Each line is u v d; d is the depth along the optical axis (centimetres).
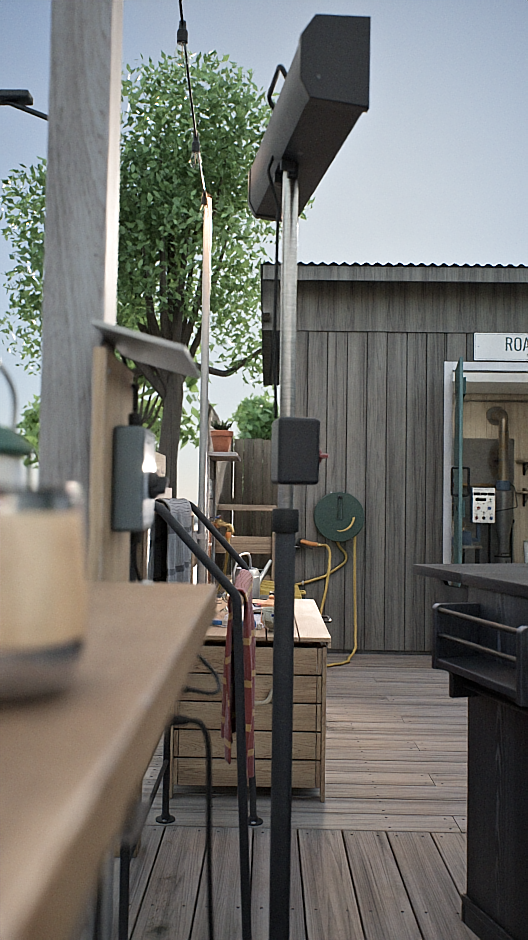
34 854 22.4
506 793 183.9
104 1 116.1
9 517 37.7
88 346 114.1
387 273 555.7
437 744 362.9
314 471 165.7
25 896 20.3
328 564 558.8
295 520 166.9
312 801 292.1
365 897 222.2
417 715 411.8
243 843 192.7
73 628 39.7
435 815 281.6
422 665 536.4
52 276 114.6
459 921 210.4
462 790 305.7
